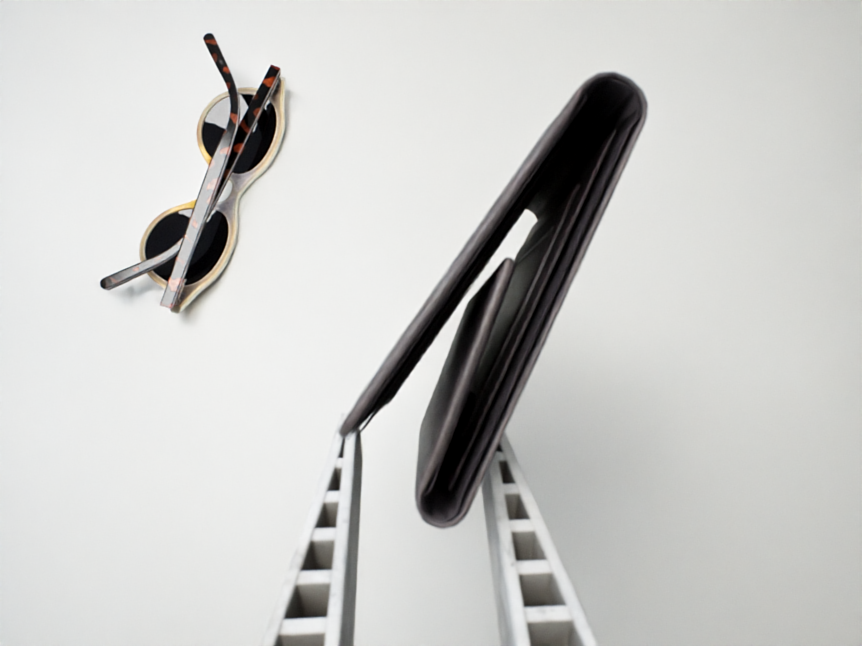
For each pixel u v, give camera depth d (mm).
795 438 317
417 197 351
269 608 299
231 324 334
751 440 317
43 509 311
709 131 360
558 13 380
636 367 326
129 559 305
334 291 338
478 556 304
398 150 358
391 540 306
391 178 354
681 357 327
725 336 330
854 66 369
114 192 353
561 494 311
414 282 339
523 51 374
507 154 357
